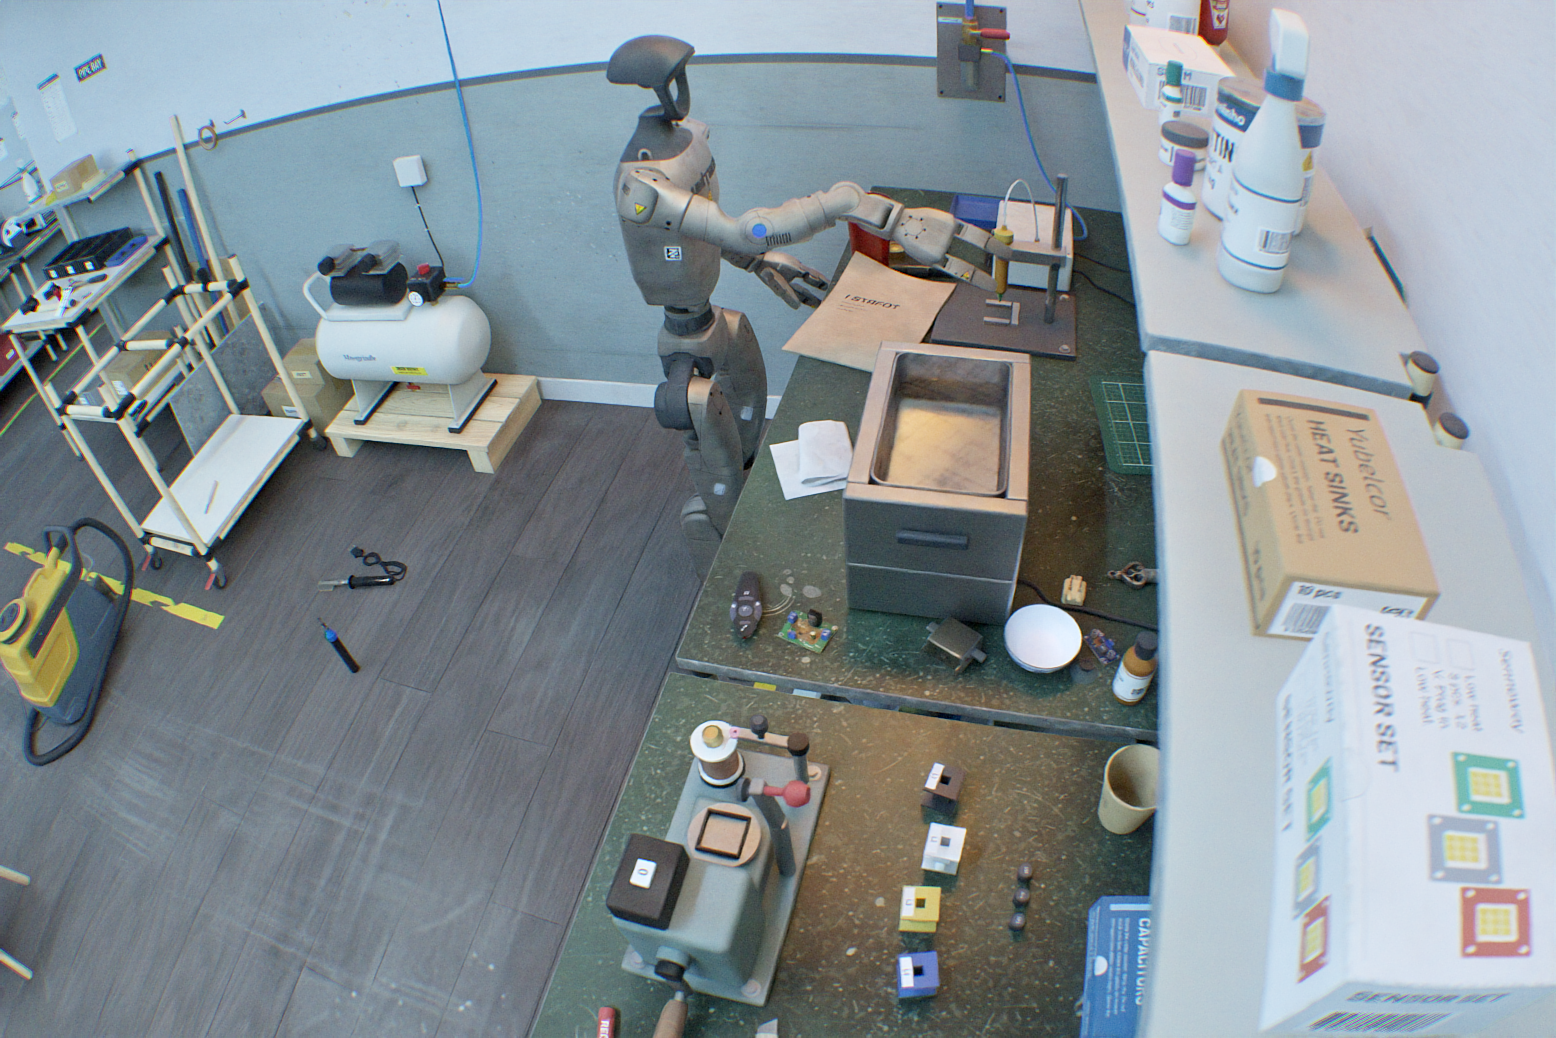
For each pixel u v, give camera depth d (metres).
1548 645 0.407
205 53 1.940
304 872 1.670
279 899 1.621
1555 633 0.400
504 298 2.488
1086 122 1.692
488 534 2.352
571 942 0.826
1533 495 0.445
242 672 2.071
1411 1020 0.237
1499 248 0.483
